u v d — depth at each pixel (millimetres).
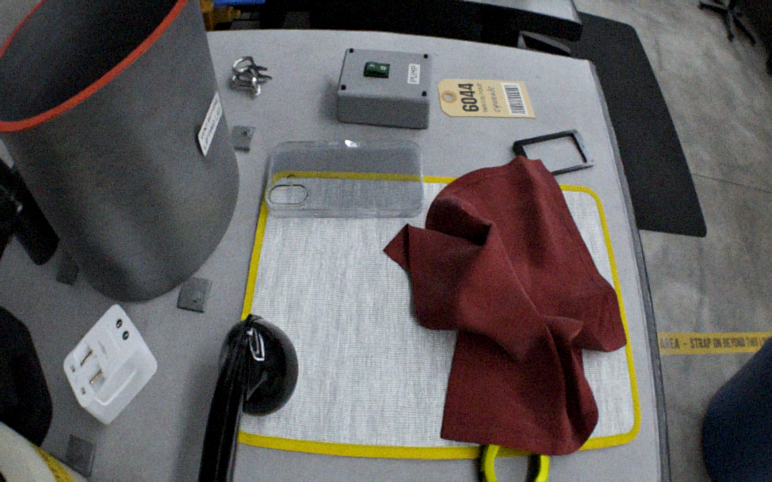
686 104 1770
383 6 661
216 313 393
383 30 1048
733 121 1747
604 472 324
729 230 1423
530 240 423
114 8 382
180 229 368
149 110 288
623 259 425
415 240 418
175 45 291
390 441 340
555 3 654
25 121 230
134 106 275
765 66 2070
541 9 641
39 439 306
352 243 427
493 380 361
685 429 1072
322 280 408
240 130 497
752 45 2165
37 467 207
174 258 379
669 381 1149
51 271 407
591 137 507
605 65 1850
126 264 352
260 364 308
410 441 340
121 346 329
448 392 357
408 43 582
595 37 1958
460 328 359
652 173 1541
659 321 1247
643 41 1993
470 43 586
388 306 396
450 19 665
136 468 318
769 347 824
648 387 358
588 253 422
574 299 391
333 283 406
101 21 383
